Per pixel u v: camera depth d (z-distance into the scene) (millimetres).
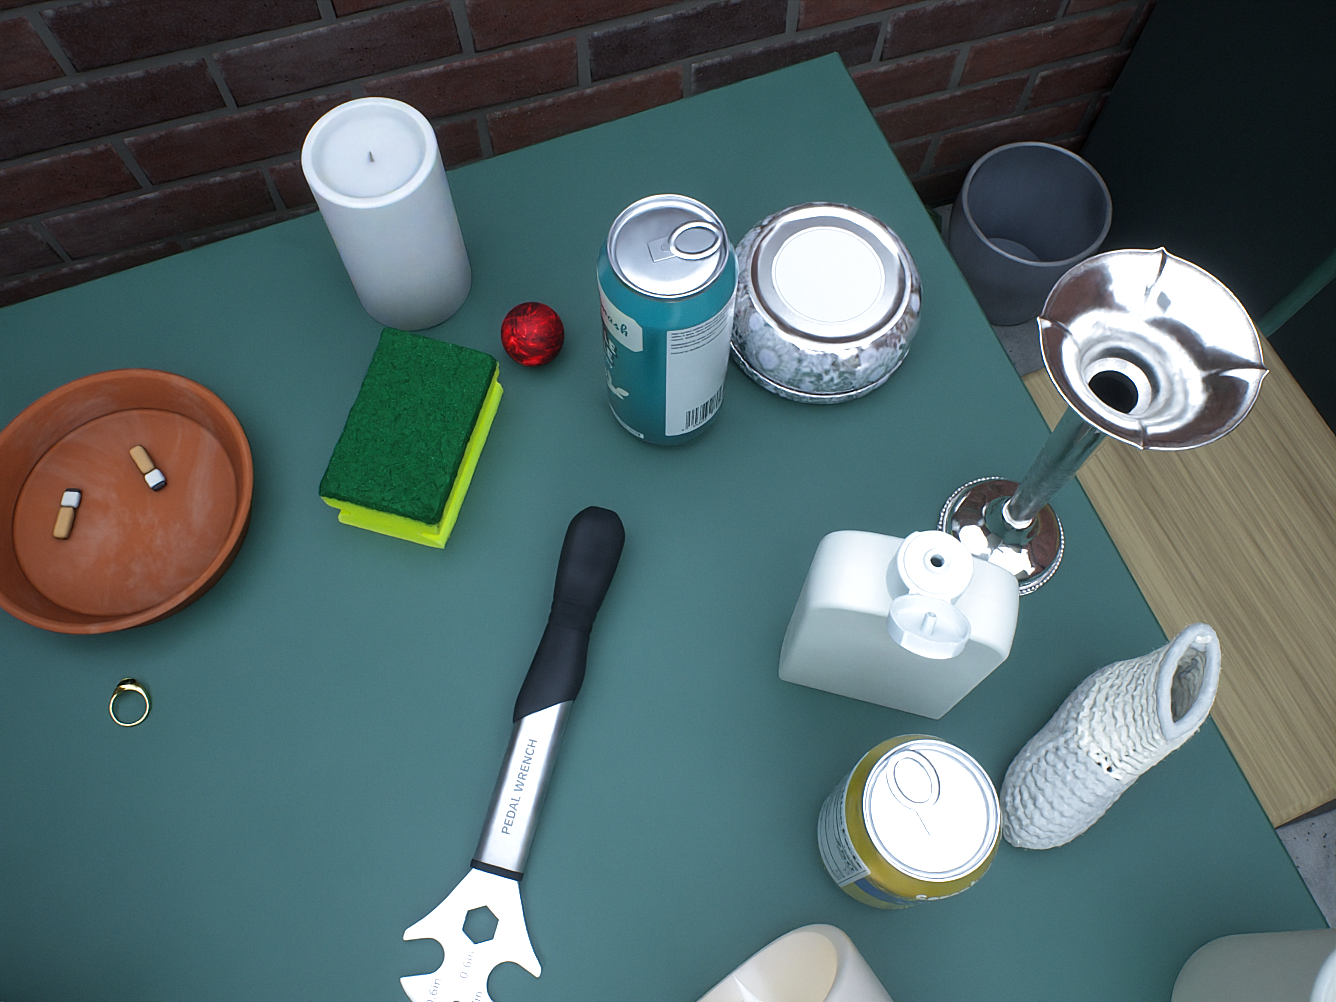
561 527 613
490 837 537
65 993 526
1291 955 447
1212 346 434
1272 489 918
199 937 535
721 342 542
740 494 621
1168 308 441
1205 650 504
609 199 692
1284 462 927
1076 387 421
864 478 624
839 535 470
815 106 720
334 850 550
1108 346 455
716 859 550
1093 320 442
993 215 1501
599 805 559
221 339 655
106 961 531
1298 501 914
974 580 456
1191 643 504
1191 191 1295
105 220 1125
